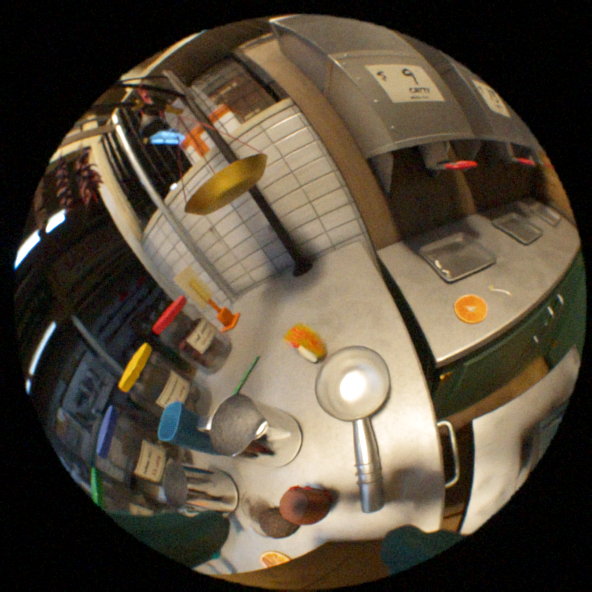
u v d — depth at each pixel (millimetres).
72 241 984
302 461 153
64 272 849
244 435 191
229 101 415
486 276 211
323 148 348
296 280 502
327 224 484
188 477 105
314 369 253
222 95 381
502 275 184
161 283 666
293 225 494
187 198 439
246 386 294
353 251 459
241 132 317
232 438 170
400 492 79
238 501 123
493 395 436
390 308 260
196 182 408
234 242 538
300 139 335
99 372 1862
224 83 323
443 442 315
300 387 241
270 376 285
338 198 433
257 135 328
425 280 304
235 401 185
